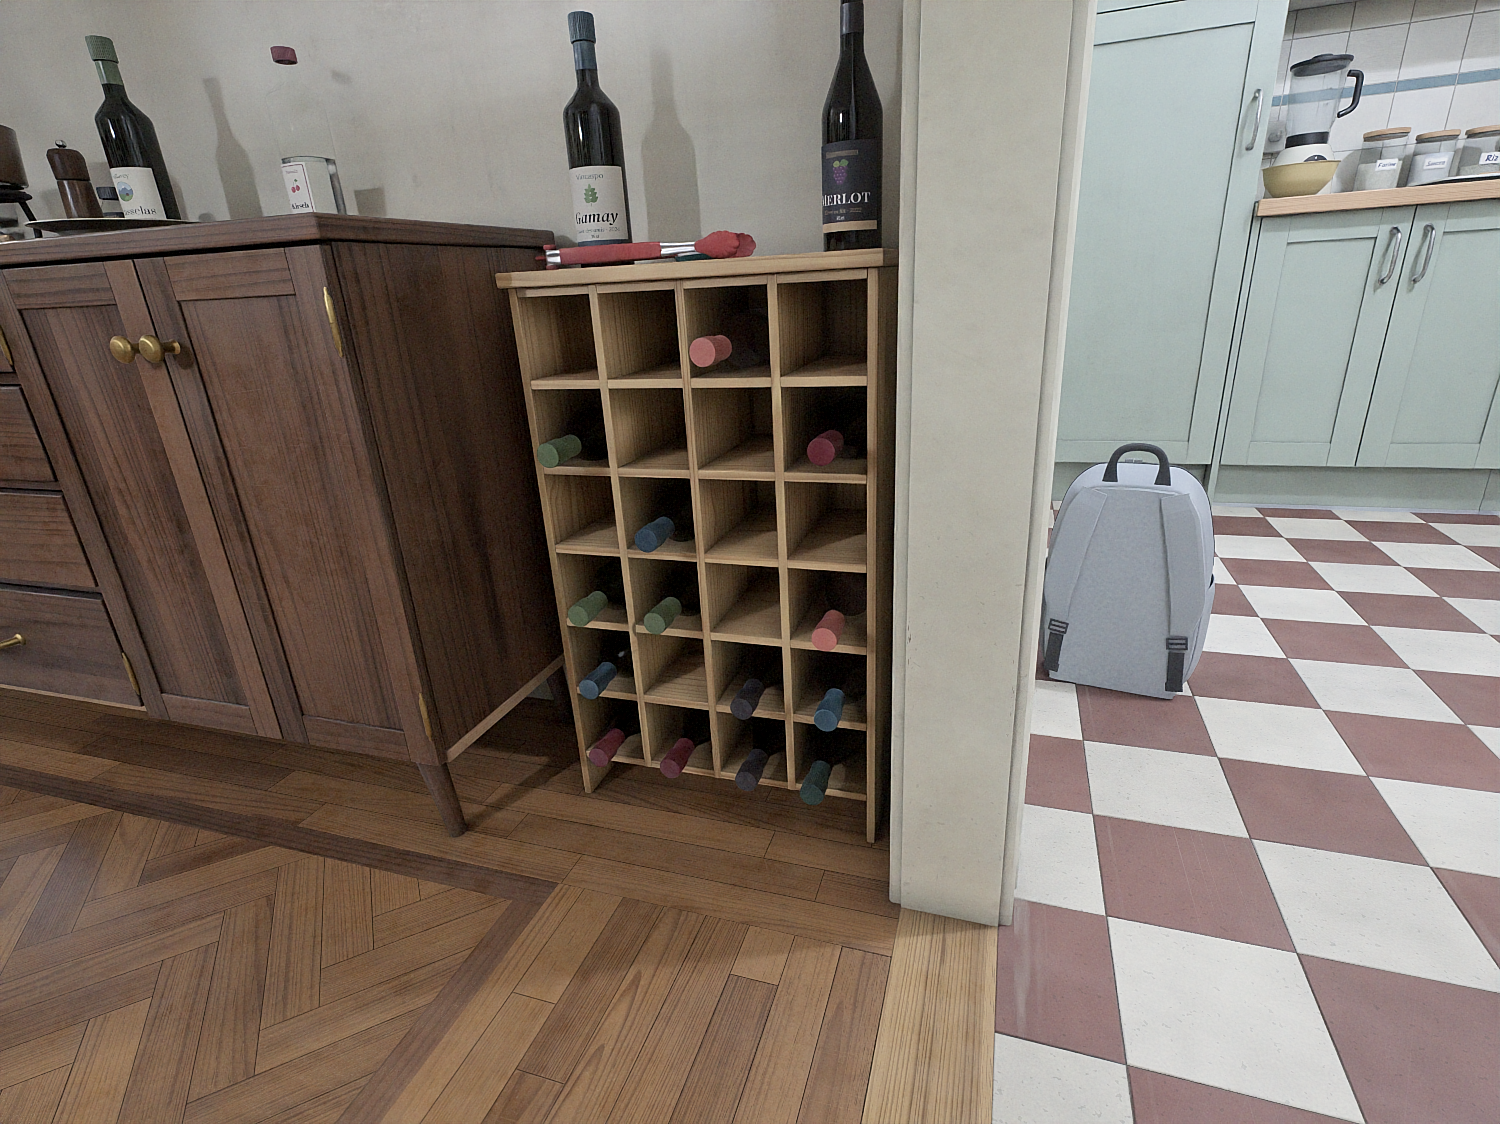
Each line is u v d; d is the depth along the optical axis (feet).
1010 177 2.211
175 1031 2.905
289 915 3.416
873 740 3.439
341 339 2.777
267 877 3.651
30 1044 2.893
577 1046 2.749
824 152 3.117
